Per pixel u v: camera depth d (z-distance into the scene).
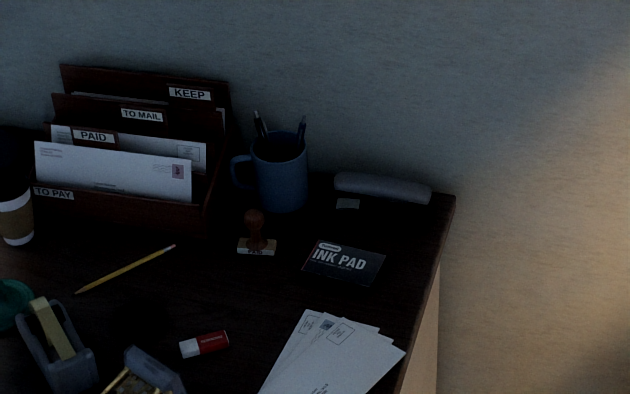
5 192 1.604
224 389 1.454
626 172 1.641
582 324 1.846
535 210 1.729
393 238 1.657
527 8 1.523
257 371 1.475
